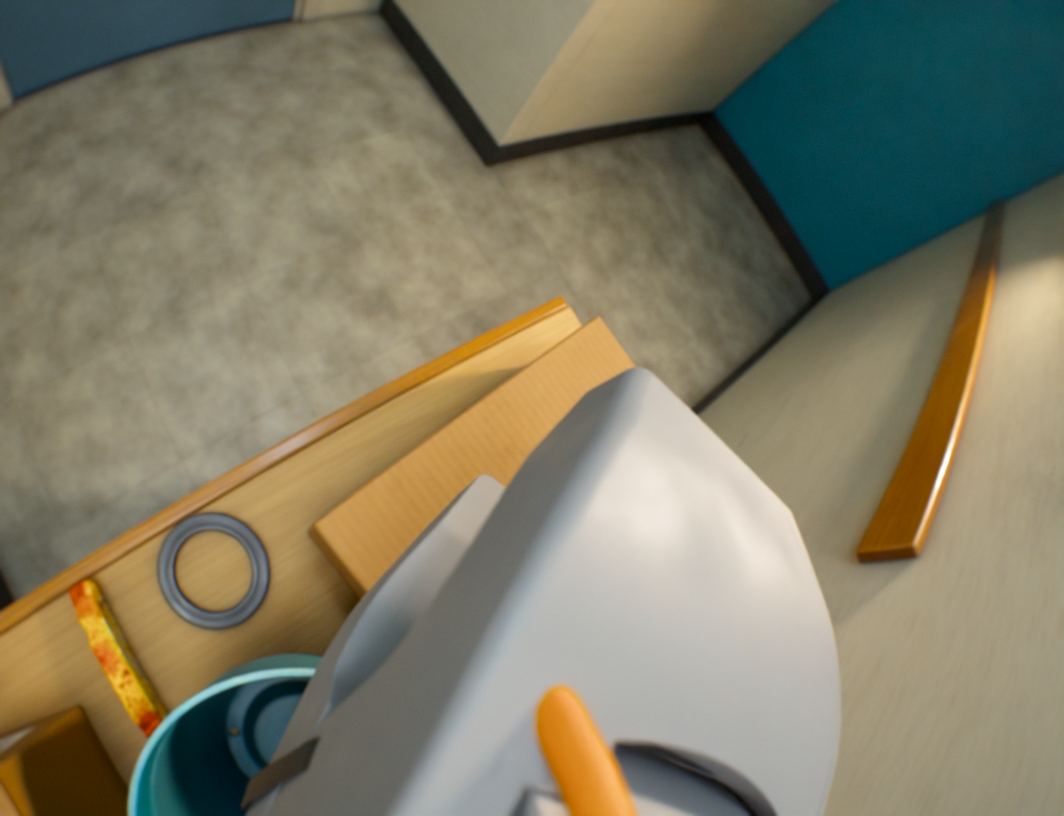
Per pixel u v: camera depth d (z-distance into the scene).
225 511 0.345
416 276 1.295
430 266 1.322
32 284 0.815
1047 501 0.308
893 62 1.440
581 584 0.061
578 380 0.381
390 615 0.106
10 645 0.229
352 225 1.247
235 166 1.128
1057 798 0.130
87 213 0.911
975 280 0.863
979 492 0.388
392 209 1.314
